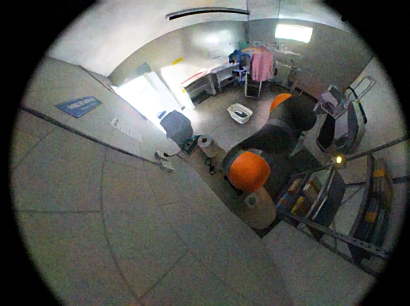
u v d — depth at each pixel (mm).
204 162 848
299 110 163
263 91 1874
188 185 686
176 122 1148
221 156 811
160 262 107
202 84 1922
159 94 1576
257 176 177
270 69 693
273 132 192
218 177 772
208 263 188
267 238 909
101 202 91
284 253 458
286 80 1316
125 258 61
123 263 50
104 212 86
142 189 252
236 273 191
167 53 789
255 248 545
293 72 997
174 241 193
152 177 360
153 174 385
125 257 62
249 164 194
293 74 1058
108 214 93
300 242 403
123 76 643
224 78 2334
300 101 147
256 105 1814
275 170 1361
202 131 2068
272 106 230
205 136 644
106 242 53
